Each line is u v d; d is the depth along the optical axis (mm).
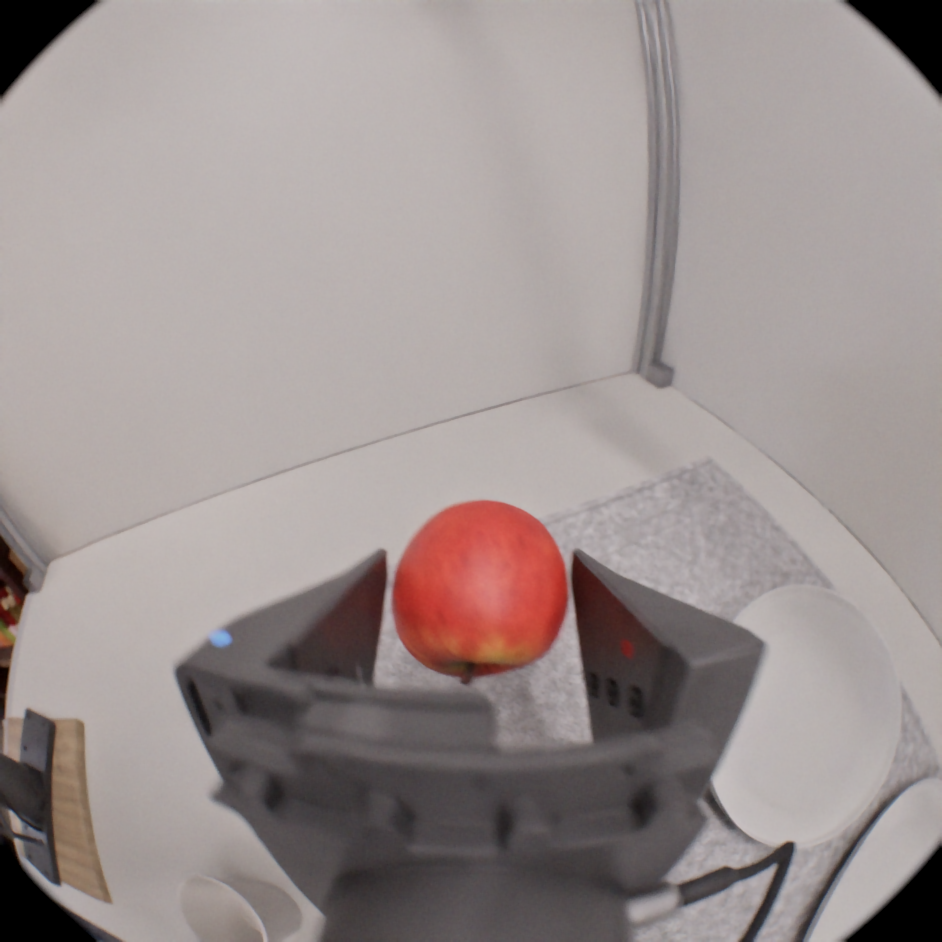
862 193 136
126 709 184
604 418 450
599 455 398
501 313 407
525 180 318
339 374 376
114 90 82
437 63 207
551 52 218
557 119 278
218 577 301
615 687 83
